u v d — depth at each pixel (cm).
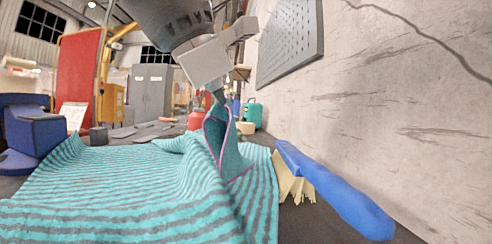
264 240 11.0
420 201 9.8
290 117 52.3
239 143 47.0
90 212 8.2
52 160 14.1
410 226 10.0
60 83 111.9
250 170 26.7
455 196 6.2
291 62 48.0
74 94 116.9
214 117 22.3
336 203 8.5
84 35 109.9
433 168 9.2
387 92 16.3
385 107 16.7
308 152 38.1
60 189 10.6
